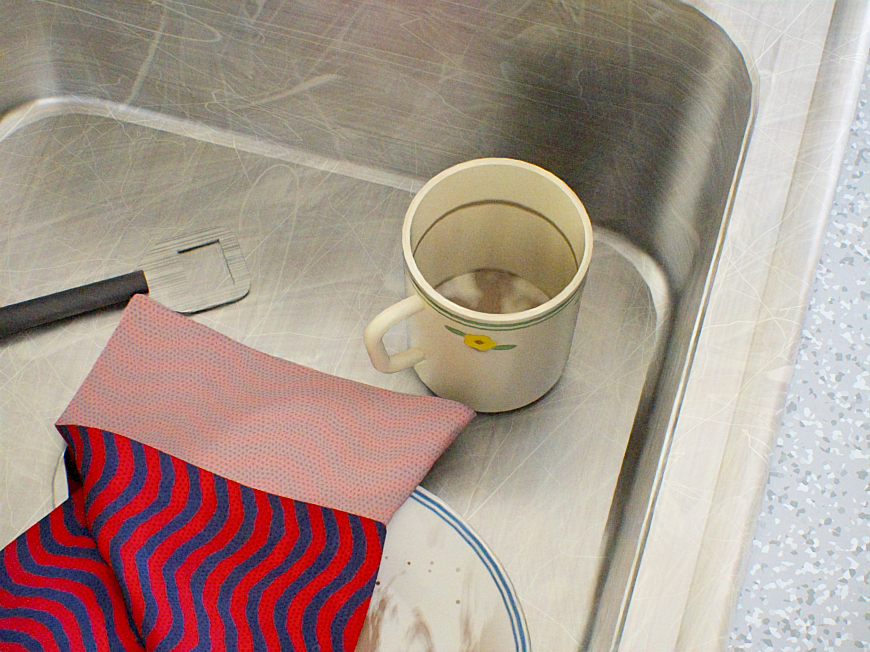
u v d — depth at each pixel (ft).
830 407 3.129
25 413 3.723
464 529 3.585
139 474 3.571
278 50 3.756
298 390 3.705
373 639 3.547
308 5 3.652
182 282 3.822
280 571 3.553
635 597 2.993
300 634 3.501
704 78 3.507
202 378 3.747
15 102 3.957
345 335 3.798
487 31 3.592
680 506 3.051
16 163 3.931
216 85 3.868
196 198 3.908
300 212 3.900
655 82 3.579
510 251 3.780
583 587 3.610
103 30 3.830
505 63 3.640
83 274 3.838
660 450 3.132
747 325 3.173
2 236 3.867
